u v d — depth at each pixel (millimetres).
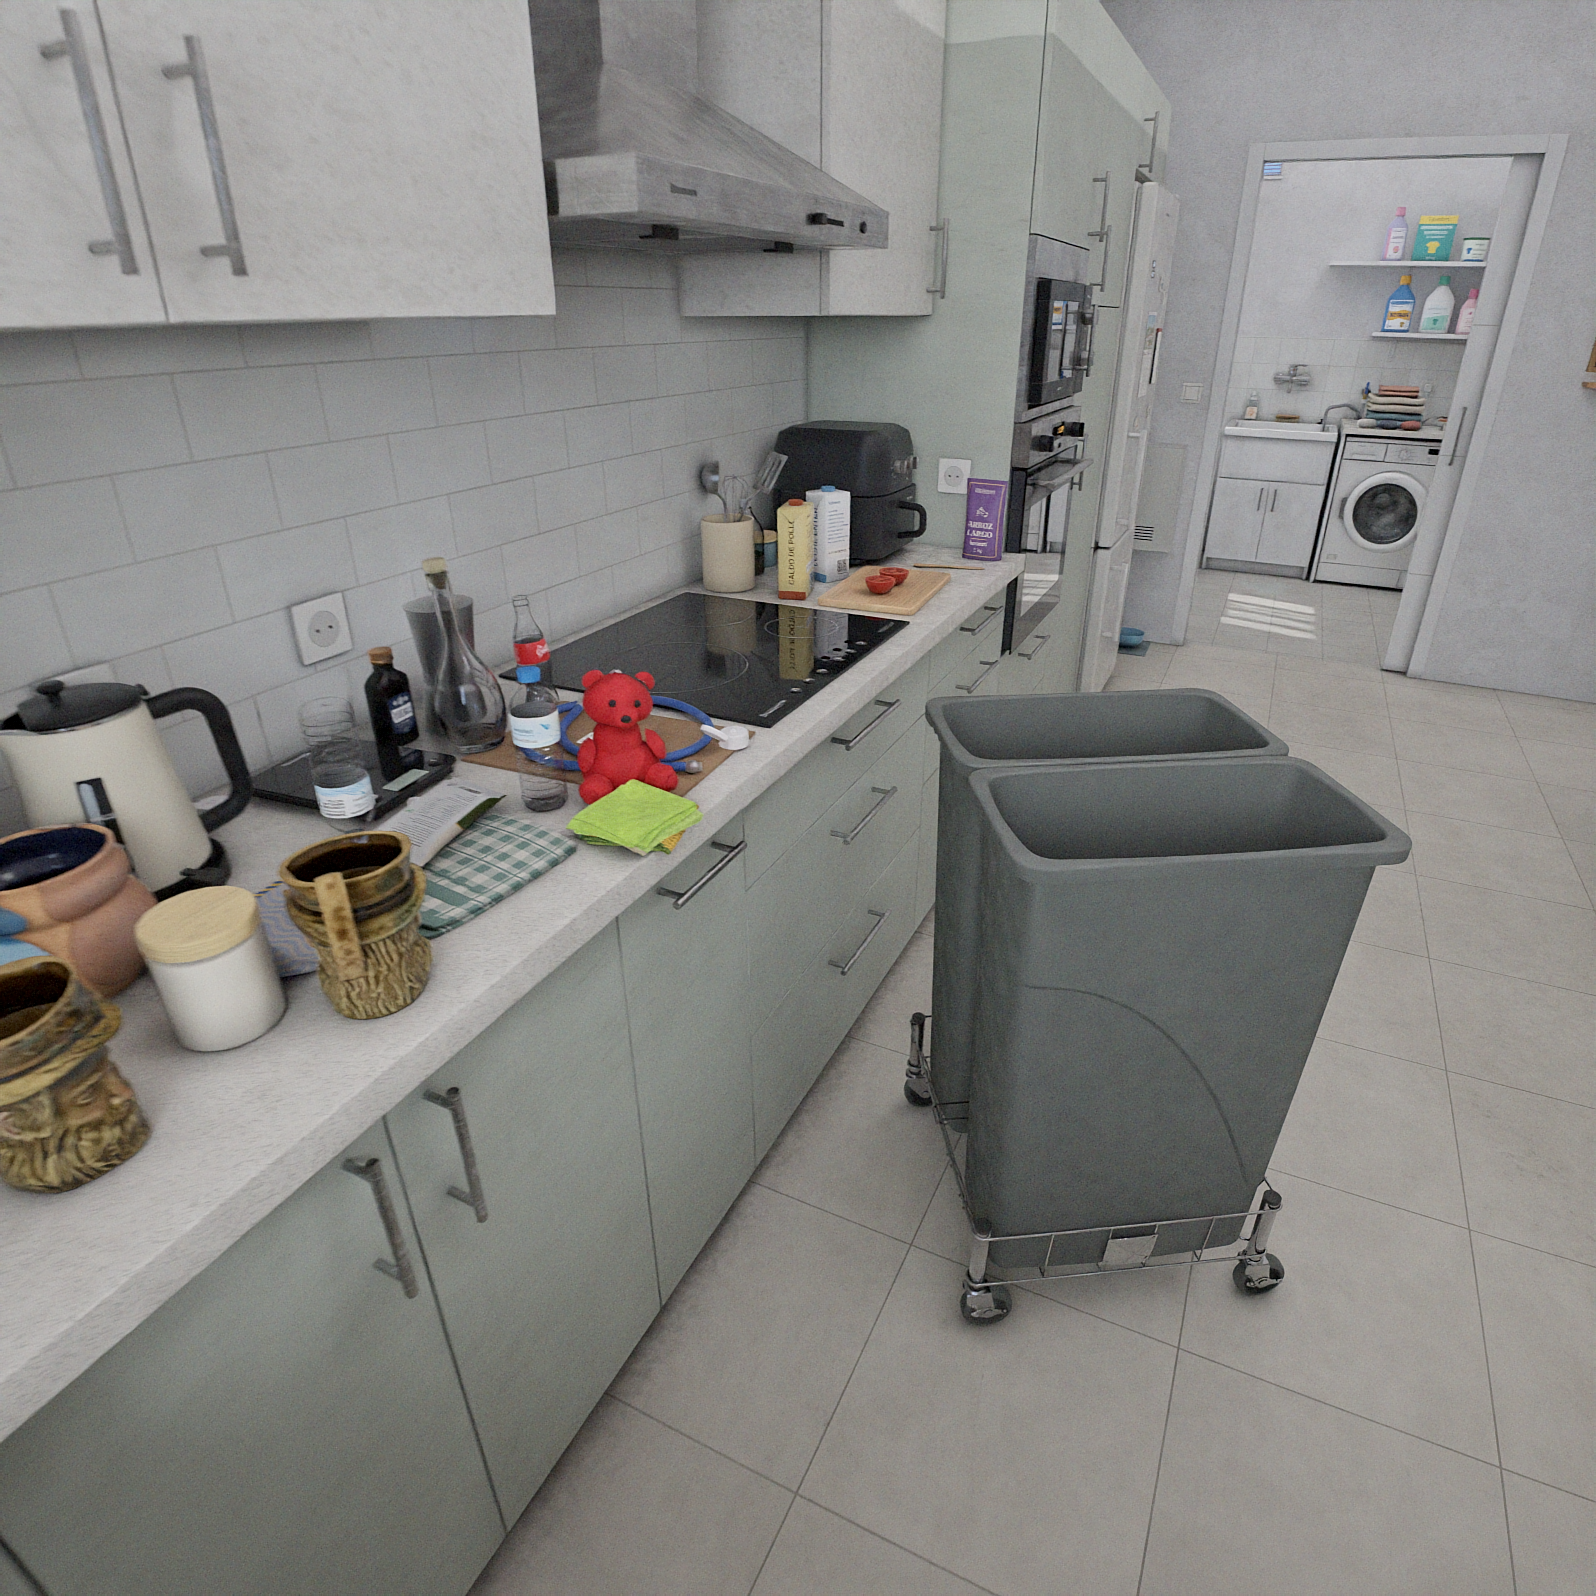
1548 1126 1882
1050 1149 1359
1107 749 1656
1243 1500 1283
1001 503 2309
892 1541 1245
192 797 1212
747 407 2250
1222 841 1420
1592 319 3495
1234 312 3997
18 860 862
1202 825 1406
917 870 2247
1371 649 4622
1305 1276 1594
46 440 984
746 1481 1313
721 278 1874
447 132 970
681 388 1998
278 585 1264
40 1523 613
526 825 1125
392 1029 820
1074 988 1215
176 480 1115
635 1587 1196
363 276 920
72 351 988
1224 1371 1449
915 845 2188
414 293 977
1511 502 3843
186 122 745
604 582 1896
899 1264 1625
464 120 985
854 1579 1205
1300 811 1360
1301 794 1355
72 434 1005
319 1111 734
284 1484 809
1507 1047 2092
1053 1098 1313
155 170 733
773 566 2316
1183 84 3756
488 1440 1085
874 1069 2052
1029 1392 1425
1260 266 5747
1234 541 5908
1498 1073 2020
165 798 957
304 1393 812
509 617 1674
